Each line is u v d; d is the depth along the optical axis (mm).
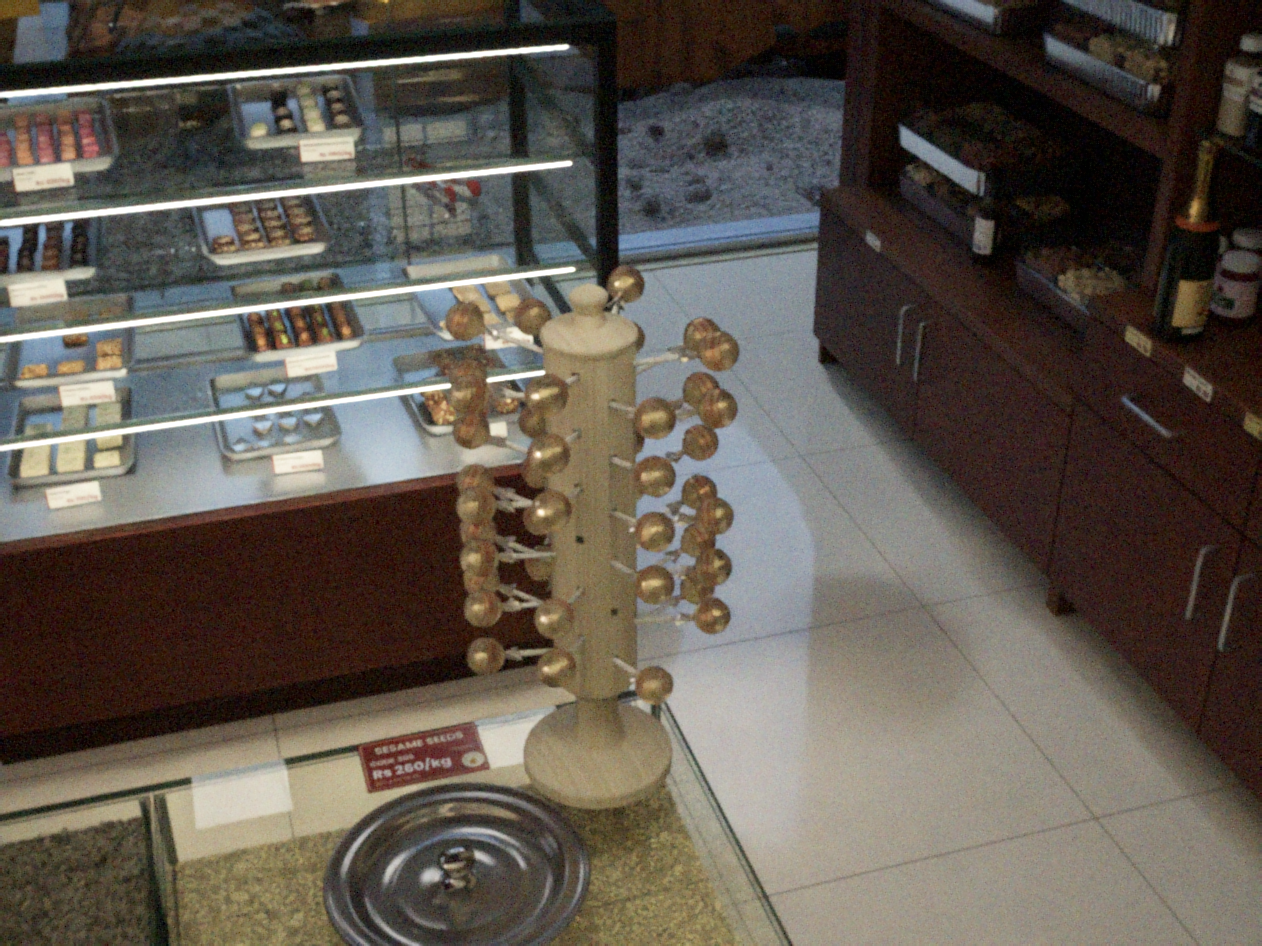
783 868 2366
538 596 2694
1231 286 2472
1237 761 2415
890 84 3541
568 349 1009
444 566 2607
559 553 1098
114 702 2543
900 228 3417
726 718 2673
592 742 1185
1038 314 3024
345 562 2546
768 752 2597
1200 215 2357
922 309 3223
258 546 2483
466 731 1244
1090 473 2697
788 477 3377
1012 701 2711
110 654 2498
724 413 1024
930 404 3255
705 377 1095
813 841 2416
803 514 3246
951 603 2967
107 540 2400
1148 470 2527
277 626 2566
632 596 1125
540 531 1189
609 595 1106
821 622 2915
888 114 3576
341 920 1070
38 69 2044
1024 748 2603
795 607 2957
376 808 1164
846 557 3105
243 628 2548
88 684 2512
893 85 3545
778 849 2401
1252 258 2470
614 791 1165
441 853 1100
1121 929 2258
